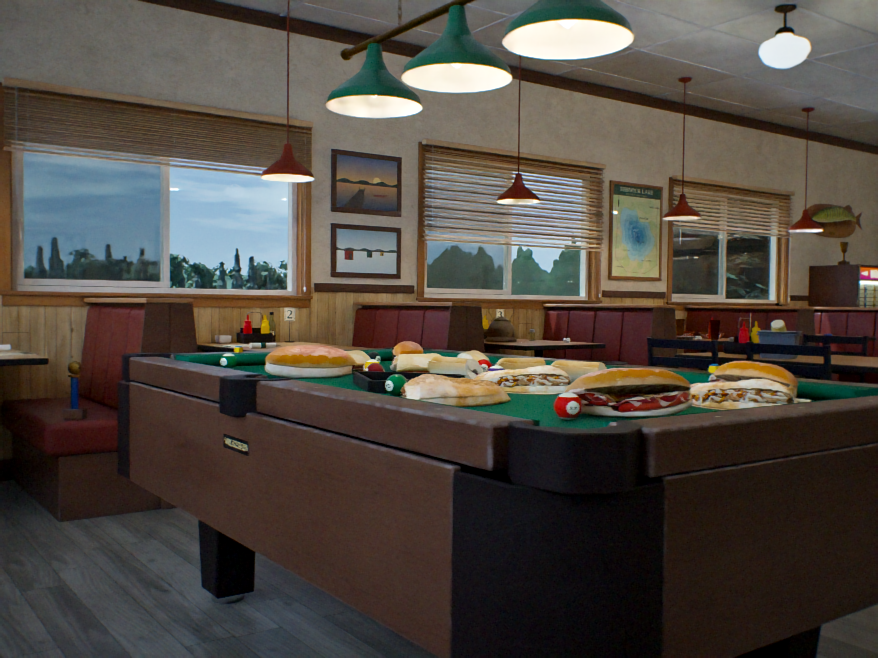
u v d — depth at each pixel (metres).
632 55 6.595
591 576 1.286
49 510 4.131
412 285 6.430
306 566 1.833
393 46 6.259
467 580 1.379
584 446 1.250
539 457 1.283
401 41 6.302
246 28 5.632
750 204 8.688
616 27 2.151
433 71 2.588
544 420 1.760
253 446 2.048
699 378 2.416
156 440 2.632
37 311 4.962
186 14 5.402
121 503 4.131
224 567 2.883
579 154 7.392
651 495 1.323
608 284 7.648
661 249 8.004
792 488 1.540
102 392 4.645
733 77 7.181
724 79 7.252
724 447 1.423
